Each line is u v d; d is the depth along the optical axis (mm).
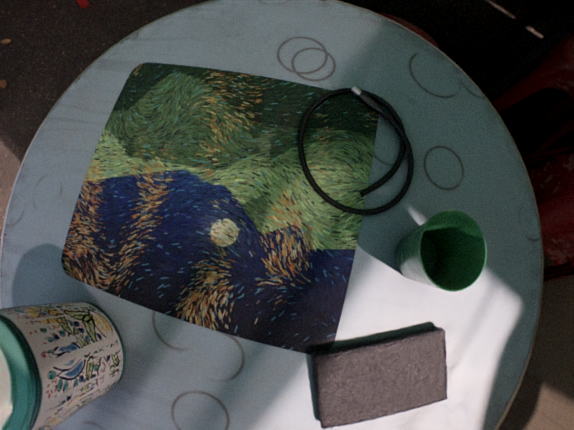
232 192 352
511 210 345
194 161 361
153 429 293
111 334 301
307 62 391
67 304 284
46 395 180
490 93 850
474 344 310
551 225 575
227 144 365
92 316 292
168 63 396
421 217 345
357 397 285
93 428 291
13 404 160
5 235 345
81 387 222
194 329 321
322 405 285
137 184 356
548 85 812
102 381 259
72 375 212
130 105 380
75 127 378
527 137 1167
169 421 296
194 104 378
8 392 160
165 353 315
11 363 166
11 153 1182
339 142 364
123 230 344
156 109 377
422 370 290
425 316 320
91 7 1377
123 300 328
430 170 357
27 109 1234
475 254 260
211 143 365
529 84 873
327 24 407
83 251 338
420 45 400
